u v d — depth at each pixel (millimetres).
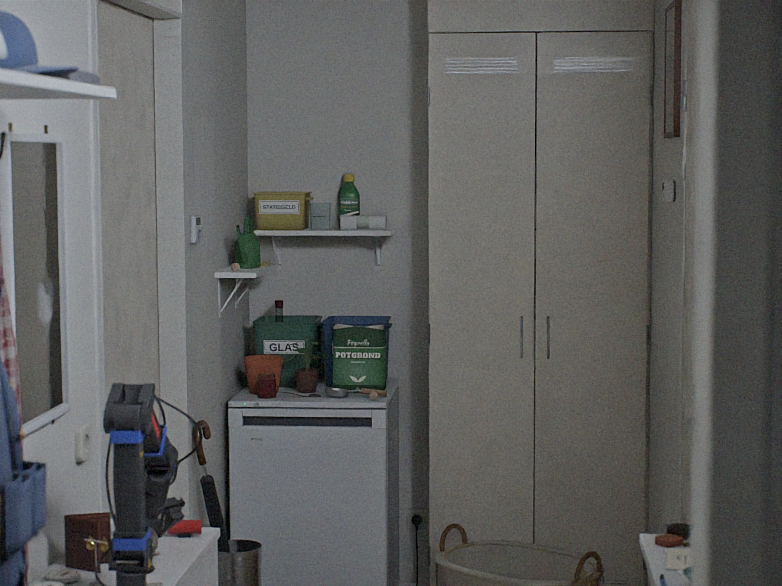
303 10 5558
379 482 5085
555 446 5274
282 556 5138
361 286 5634
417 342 5634
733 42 1289
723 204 1302
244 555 4764
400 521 5703
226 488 5238
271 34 5576
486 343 5262
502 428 5285
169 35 4479
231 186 5308
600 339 5226
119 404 2985
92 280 3575
